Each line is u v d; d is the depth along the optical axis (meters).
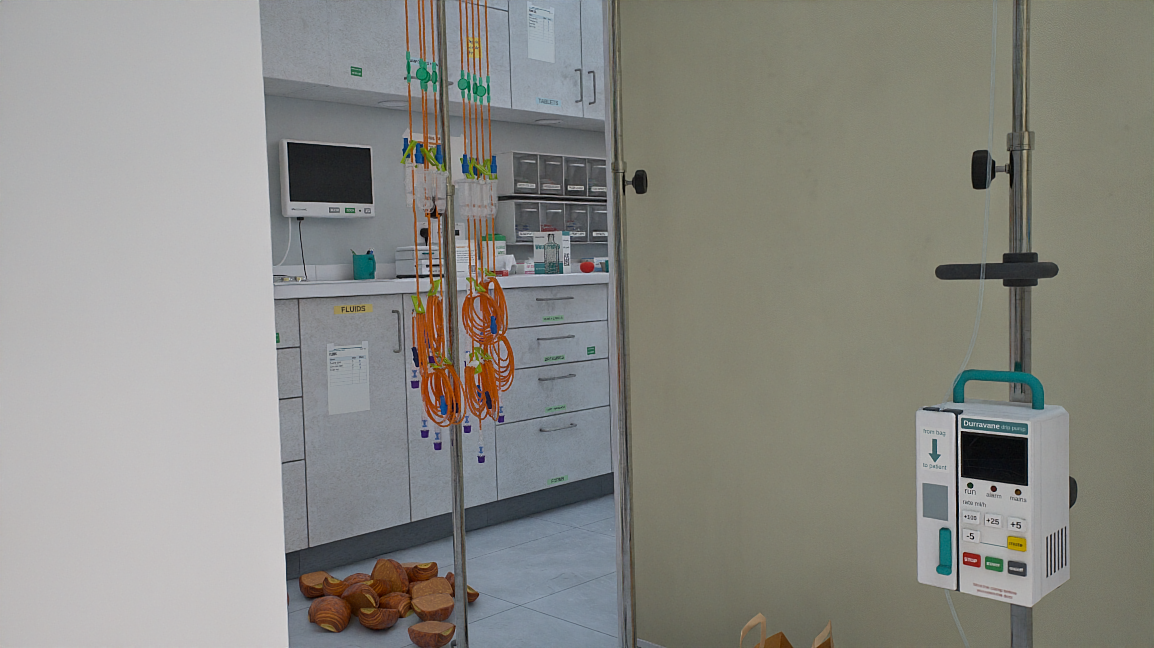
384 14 3.484
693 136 2.086
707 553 2.130
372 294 3.153
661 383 2.189
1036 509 1.078
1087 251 1.567
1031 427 1.069
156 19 0.392
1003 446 1.086
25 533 0.363
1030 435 1.067
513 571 3.082
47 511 0.368
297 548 3.012
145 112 0.389
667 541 2.206
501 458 3.582
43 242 0.364
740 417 2.047
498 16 3.852
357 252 3.813
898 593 1.827
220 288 0.413
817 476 1.929
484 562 3.184
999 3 1.637
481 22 3.793
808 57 1.887
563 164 4.409
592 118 4.236
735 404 2.054
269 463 0.430
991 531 1.103
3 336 0.356
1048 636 1.646
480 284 2.138
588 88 4.213
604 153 4.776
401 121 3.943
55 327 0.368
